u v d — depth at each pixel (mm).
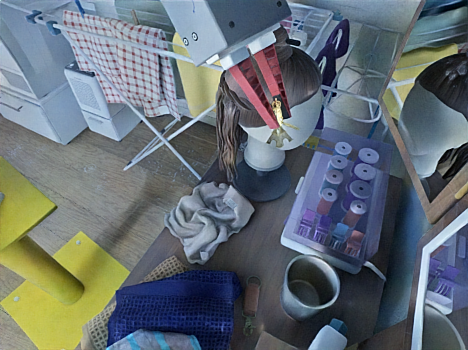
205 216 603
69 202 1584
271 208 660
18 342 1144
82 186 1655
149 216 1527
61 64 1617
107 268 1333
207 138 1915
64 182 1673
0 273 1322
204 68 955
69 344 1125
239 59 300
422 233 531
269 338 431
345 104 1434
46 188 1645
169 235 616
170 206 1567
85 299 1242
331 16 1019
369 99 708
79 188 1645
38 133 1945
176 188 1646
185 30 290
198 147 1860
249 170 710
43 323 1173
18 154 1819
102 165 1757
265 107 325
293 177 720
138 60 1053
